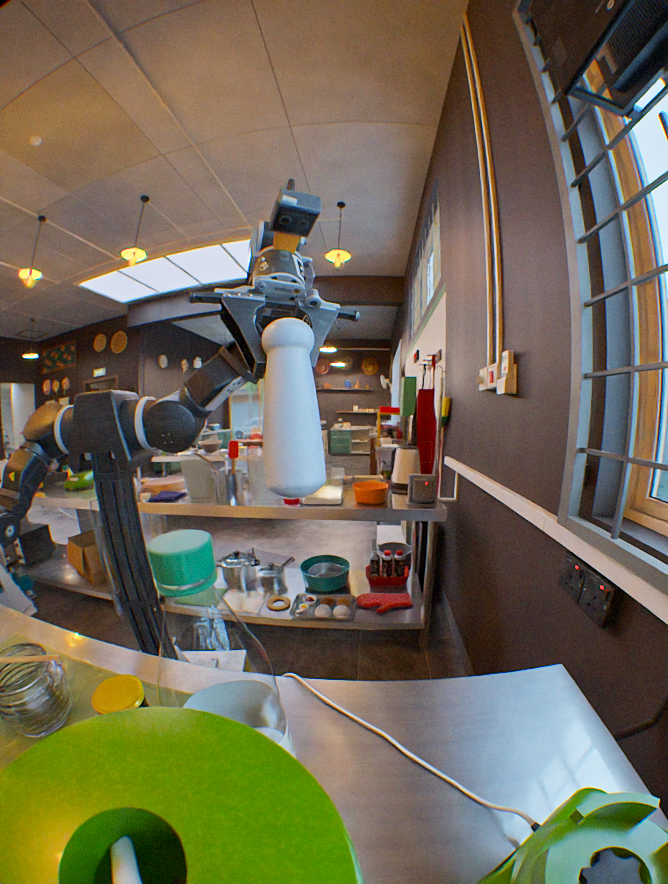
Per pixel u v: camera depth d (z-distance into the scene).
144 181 1.686
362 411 9.504
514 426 0.953
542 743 0.276
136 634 0.541
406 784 0.242
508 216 0.808
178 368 6.682
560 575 0.622
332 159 1.938
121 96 0.718
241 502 1.301
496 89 0.603
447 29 0.637
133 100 0.797
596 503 0.561
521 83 0.458
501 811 0.201
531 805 0.201
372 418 9.678
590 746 0.255
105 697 0.233
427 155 1.877
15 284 2.337
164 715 0.089
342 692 0.375
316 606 1.537
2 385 5.418
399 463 1.609
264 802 0.064
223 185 2.082
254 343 0.237
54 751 0.054
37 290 2.780
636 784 0.188
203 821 0.052
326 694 0.370
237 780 0.070
